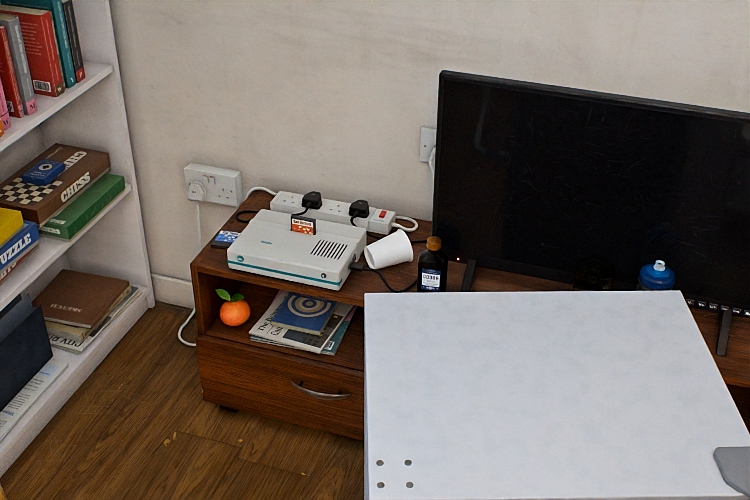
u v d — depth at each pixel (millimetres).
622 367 1284
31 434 2325
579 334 1342
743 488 1094
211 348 2270
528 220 1971
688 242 1879
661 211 1862
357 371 2174
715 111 1725
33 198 2297
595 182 1874
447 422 1195
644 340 1331
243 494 2199
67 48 2194
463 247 2060
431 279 2040
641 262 1937
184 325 2708
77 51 2234
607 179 1862
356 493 2204
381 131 2262
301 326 2261
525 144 1879
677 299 1411
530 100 1826
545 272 2027
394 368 1279
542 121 1841
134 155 2552
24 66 2061
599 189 1880
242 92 2331
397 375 1268
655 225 1882
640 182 1843
